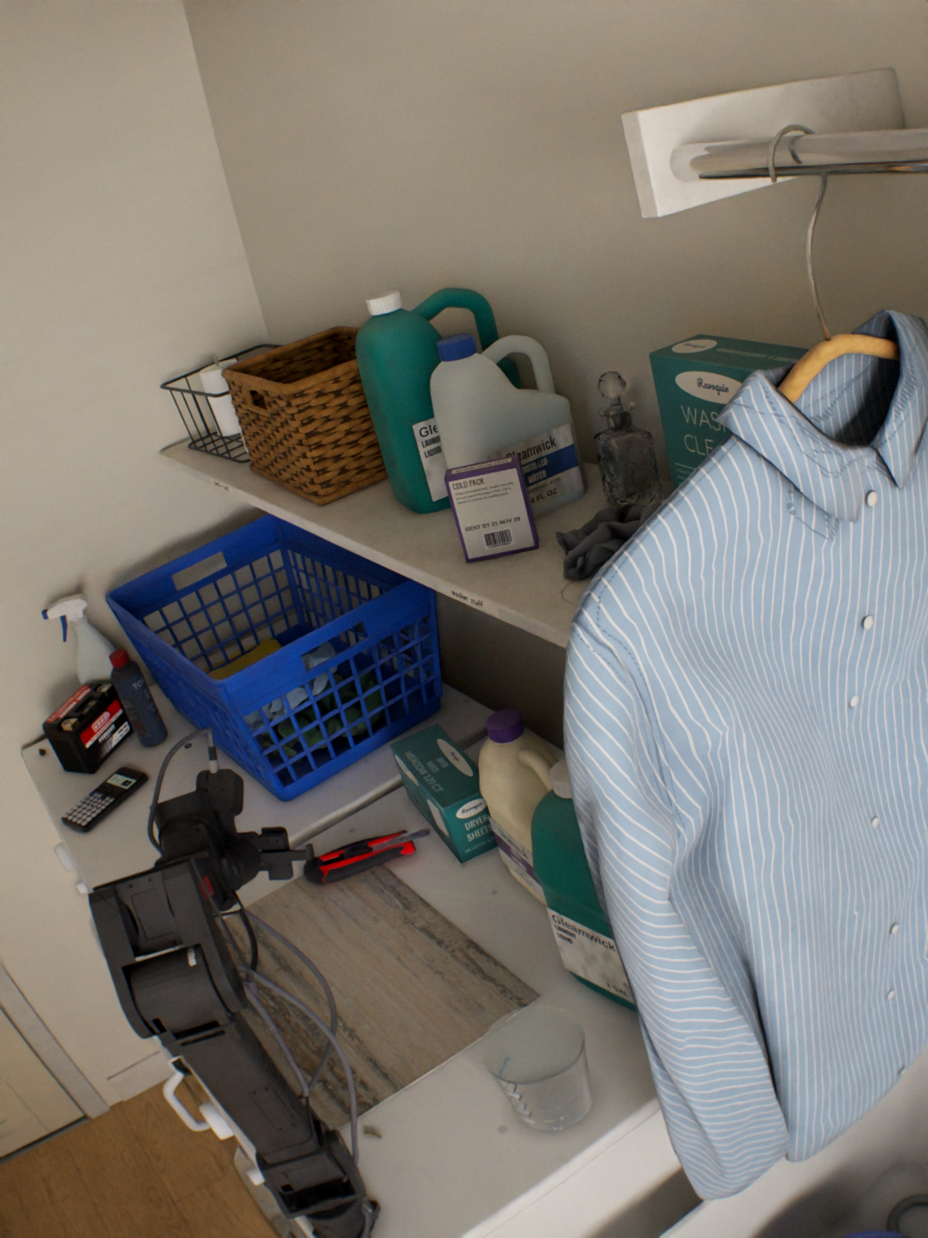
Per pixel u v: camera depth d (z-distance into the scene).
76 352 1.807
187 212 1.883
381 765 1.562
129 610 1.803
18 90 1.621
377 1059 1.018
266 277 1.935
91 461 1.867
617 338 1.200
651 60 0.970
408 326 1.235
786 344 0.998
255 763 1.496
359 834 1.412
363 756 1.589
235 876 0.938
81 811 1.563
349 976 1.148
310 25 1.442
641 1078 0.935
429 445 1.267
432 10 1.202
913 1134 1.097
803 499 0.603
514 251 1.286
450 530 1.234
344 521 1.341
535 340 1.204
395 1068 1.002
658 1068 0.688
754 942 0.664
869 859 0.757
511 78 1.146
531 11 1.069
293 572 1.997
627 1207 0.929
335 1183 0.799
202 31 1.748
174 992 0.651
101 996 2.045
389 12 1.274
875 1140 1.073
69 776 1.698
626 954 0.623
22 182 1.671
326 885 1.316
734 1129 0.715
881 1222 1.054
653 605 0.548
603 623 0.534
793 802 0.647
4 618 1.809
